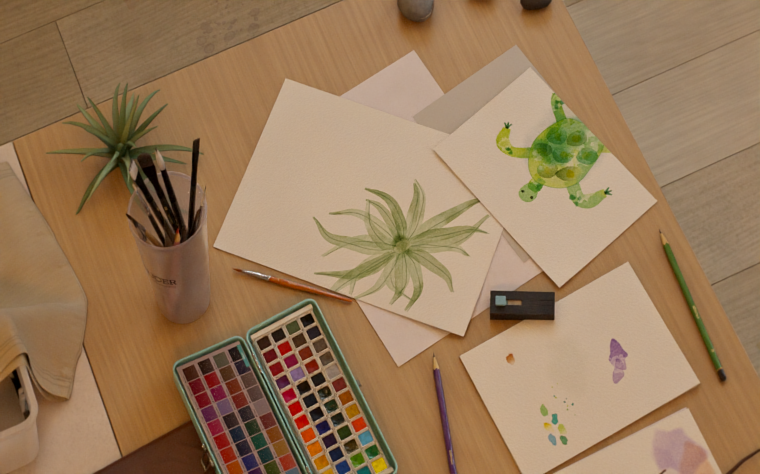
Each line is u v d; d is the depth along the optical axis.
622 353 2.281
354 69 2.478
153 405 2.285
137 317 2.337
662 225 2.358
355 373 2.291
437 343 2.303
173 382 2.297
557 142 2.413
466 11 2.509
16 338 2.229
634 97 3.346
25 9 3.488
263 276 2.347
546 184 2.387
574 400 2.259
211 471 2.240
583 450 2.231
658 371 2.269
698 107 3.331
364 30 2.503
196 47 3.434
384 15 2.512
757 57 3.370
